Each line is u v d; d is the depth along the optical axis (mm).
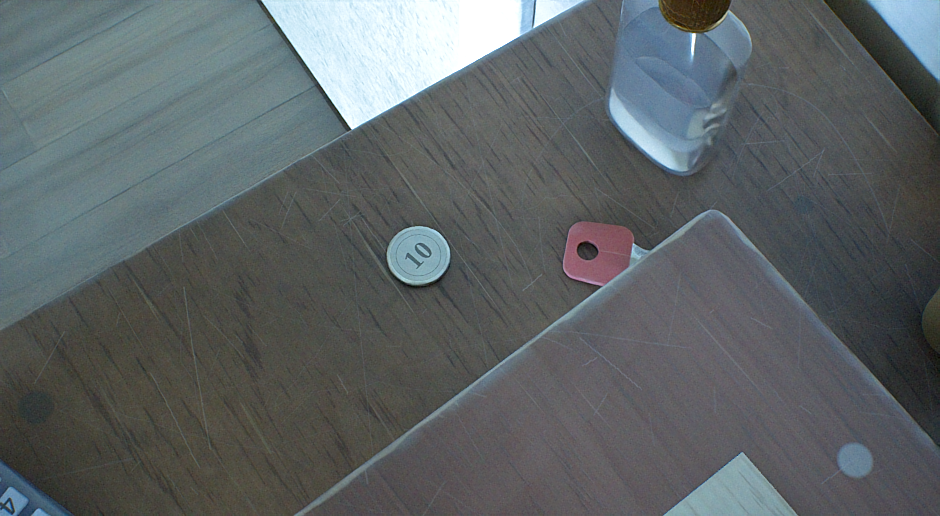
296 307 526
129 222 1440
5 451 504
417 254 532
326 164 548
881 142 555
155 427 508
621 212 542
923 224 542
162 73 1504
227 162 1466
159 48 1516
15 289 1411
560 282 531
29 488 480
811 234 539
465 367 518
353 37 1288
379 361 518
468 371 517
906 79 587
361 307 526
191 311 524
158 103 1491
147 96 1494
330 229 537
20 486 479
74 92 1495
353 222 539
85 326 522
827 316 527
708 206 543
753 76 565
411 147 551
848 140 555
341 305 526
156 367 516
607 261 532
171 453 504
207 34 1523
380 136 552
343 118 1487
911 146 554
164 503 498
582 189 545
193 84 1500
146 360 517
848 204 544
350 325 523
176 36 1521
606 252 533
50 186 1454
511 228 539
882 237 539
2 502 474
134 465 503
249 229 537
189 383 514
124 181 1457
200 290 528
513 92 560
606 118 557
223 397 512
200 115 1486
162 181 1457
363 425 509
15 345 519
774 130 556
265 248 534
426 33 1103
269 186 544
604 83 562
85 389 513
